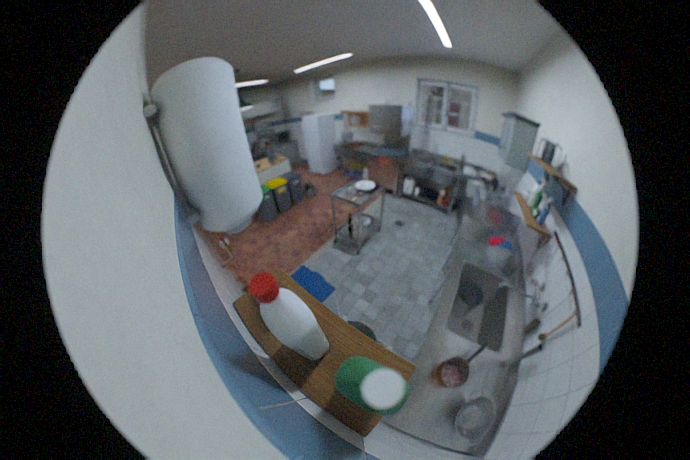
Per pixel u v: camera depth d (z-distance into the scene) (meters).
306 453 0.066
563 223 0.445
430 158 3.060
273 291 0.171
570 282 0.283
